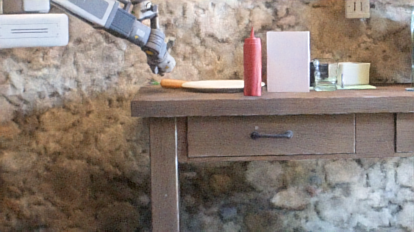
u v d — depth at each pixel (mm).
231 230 3658
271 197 3674
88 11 2954
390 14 3706
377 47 3710
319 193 3711
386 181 3750
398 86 3521
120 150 3571
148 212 3608
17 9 2799
